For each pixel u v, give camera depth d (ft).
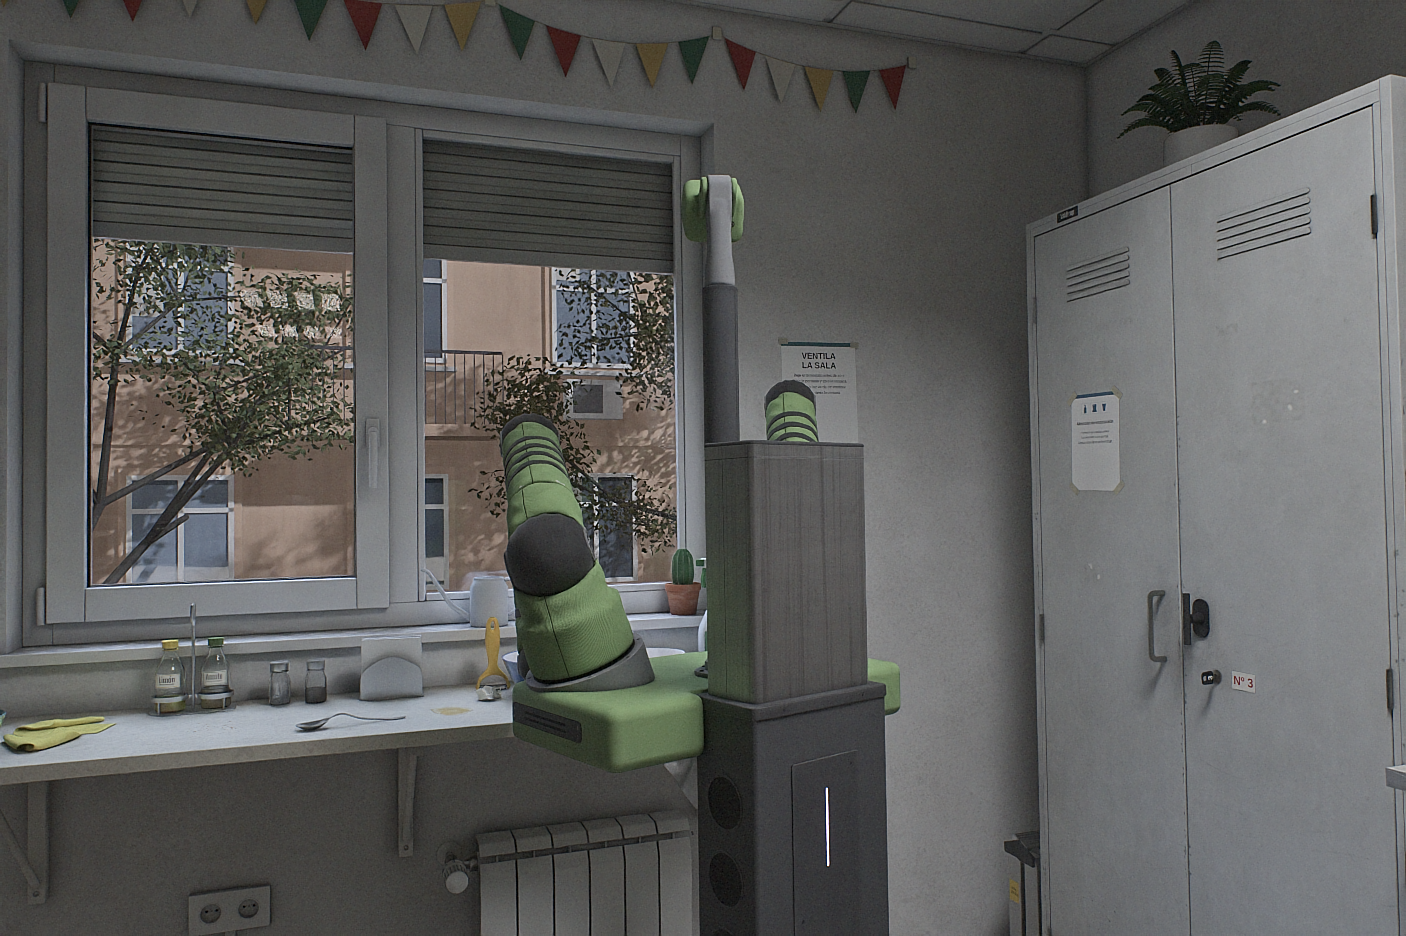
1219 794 6.170
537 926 7.235
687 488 8.496
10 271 6.670
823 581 4.400
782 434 6.045
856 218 8.746
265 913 6.963
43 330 6.955
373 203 7.651
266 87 7.485
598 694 4.352
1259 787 5.898
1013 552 9.185
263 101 7.473
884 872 4.508
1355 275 5.320
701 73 8.302
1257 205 5.879
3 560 6.557
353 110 7.685
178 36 6.998
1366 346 5.264
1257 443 5.900
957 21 8.659
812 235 8.598
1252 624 5.938
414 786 6.665
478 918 7.388
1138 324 6.785
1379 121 5.192
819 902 4.244
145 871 6.775
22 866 6.205
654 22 8.177
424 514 7.782
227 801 6.955
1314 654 5.557
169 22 6.982
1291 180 5.678
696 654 5.430
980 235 9.170
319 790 7.155
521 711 4.572
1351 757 5.354
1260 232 5.860
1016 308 9.278
